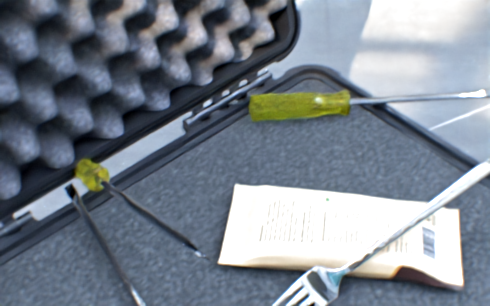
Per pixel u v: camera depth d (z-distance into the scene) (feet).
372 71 2.853
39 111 1.724
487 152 2.503
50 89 1.763
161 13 1.877
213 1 1.950
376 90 2.767
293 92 2.154
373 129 2.026
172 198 1.860
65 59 1.726
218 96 2.093
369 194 1.848
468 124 2.611
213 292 1.646
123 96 1.884
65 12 1.723
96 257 1.729
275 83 2.152
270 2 2.123
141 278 1.680
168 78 1.976
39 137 1.833
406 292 1.627
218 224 1.793
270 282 1.661
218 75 2.083
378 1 3.221
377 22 3.100
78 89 1.838
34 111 1.729
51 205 2.387
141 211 1.637
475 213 1.790
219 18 2.061
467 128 2.596
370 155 1.951
